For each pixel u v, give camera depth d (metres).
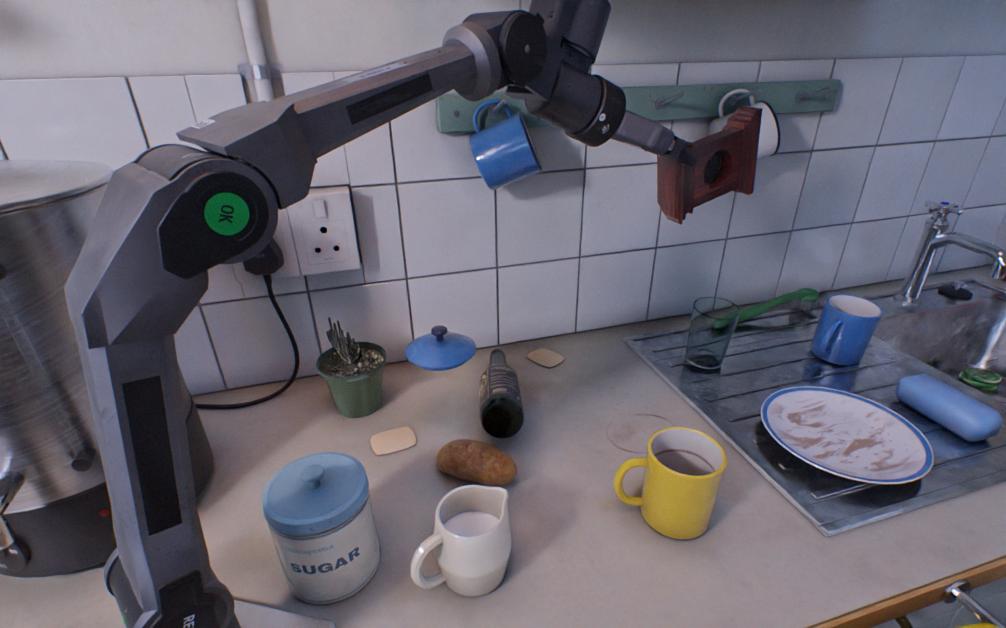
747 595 0.519
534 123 0.774
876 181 1.043
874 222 1.092
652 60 0.811
